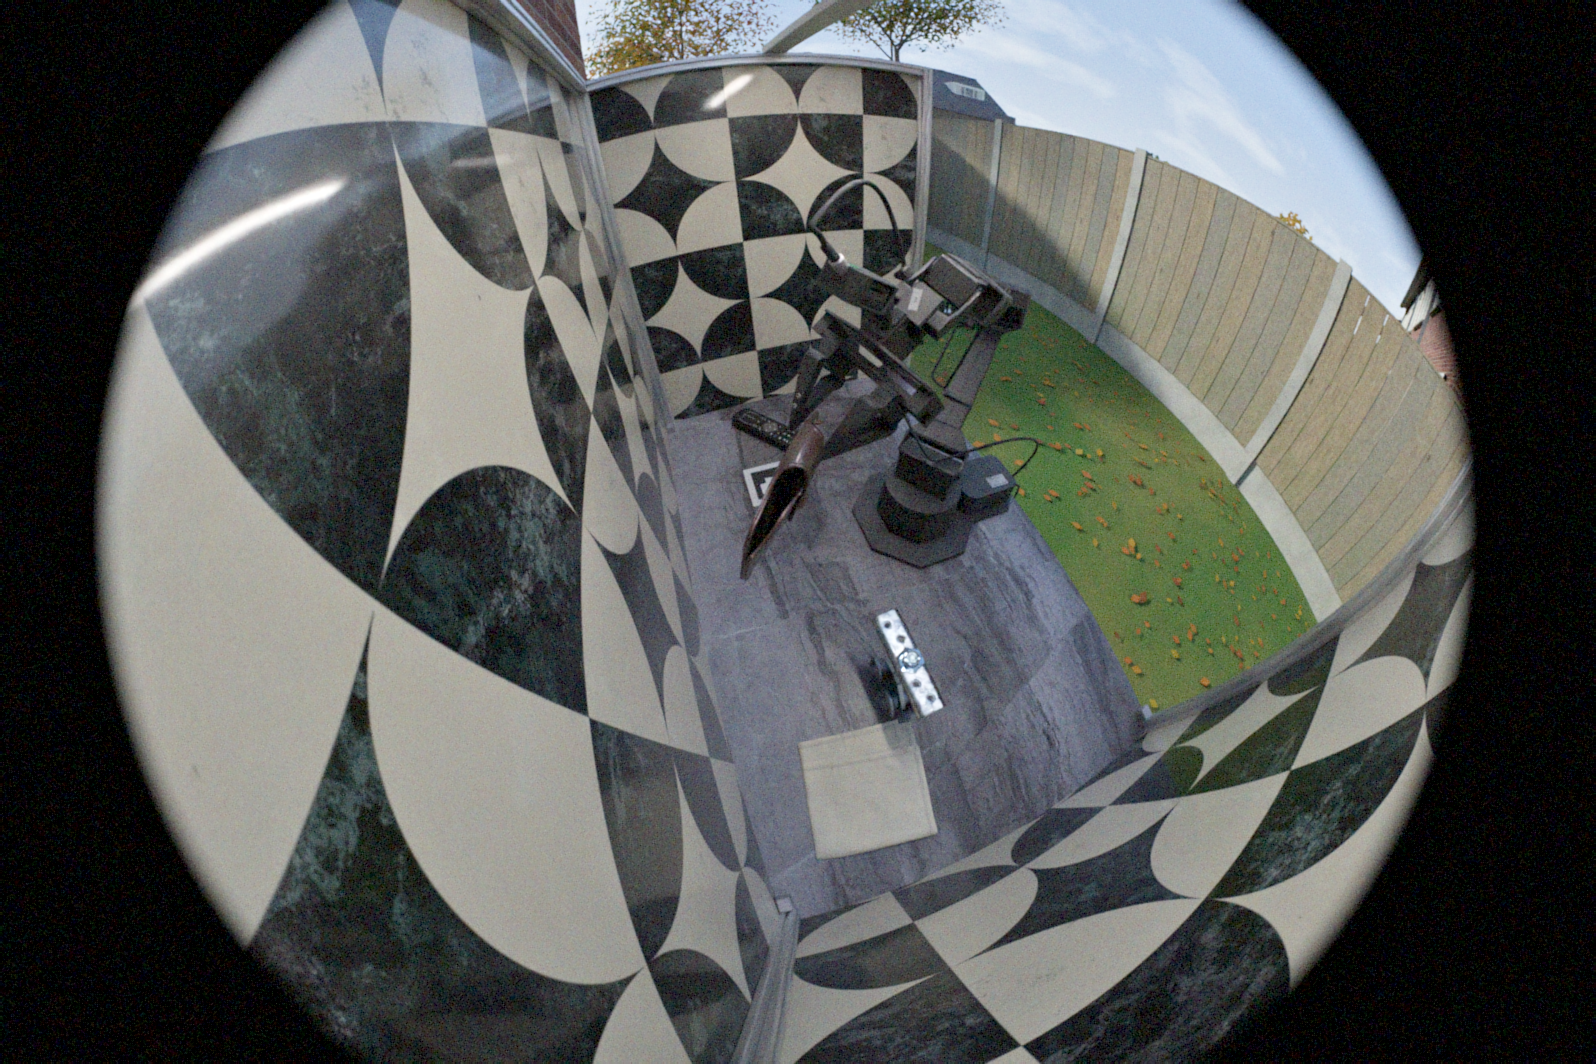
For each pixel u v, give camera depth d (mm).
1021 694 465
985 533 632
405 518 77
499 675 104
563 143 260
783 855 372
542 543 165
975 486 626
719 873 219
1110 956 64
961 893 248
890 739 452
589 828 113
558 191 251
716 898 189
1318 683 91
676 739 270
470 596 101
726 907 195
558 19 233
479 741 81
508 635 117
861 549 633
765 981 156
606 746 160
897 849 364
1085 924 105
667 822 185
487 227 130
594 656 186
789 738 466
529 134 168
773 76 360
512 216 159
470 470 116
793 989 156
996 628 530
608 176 434
